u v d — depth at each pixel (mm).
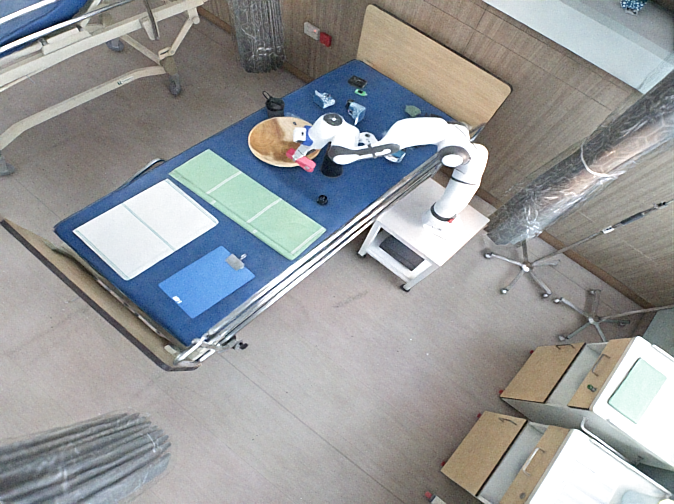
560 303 2567
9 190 2329
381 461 2000
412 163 1980
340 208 1801
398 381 2193
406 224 1891
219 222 1677
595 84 1707
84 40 1996
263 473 1896
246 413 2004
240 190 1747
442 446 2075
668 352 2132
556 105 1906
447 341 2338
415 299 2426
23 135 2508
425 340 2321
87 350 2016
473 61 2005
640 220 2116
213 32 3189
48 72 2761
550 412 1812
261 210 1719
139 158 2564
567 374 1847
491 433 1865
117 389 1959
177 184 1726
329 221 1760
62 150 2503
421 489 1969
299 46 2787
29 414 1847
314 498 1881
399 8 2029
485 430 1934
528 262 2561
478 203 2823
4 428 1801
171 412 1952
